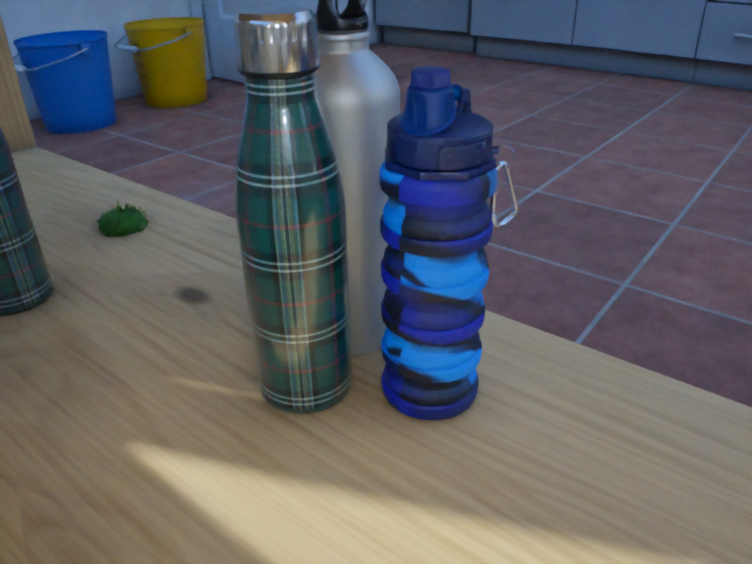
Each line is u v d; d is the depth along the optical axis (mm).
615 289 970
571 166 1486
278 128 338
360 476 384
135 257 652
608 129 1770
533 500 365
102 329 532
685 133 1735
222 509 362
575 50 2589
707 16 2174
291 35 317
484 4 2690
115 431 420
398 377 425
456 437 413
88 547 338
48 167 923
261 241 365
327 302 394
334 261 385
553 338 512
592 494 368
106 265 637
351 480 381
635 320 892
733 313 904
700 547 332
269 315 393
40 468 390
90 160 1584
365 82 393
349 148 407
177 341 515
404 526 350
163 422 428
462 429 419
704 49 2225
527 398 446
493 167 351
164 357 495
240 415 434
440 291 370
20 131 1002
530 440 409
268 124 338
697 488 369
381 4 3089
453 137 327
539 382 462
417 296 374
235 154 1600
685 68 2350
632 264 1043
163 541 342
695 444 402
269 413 436
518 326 528
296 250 366
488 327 527
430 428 420
